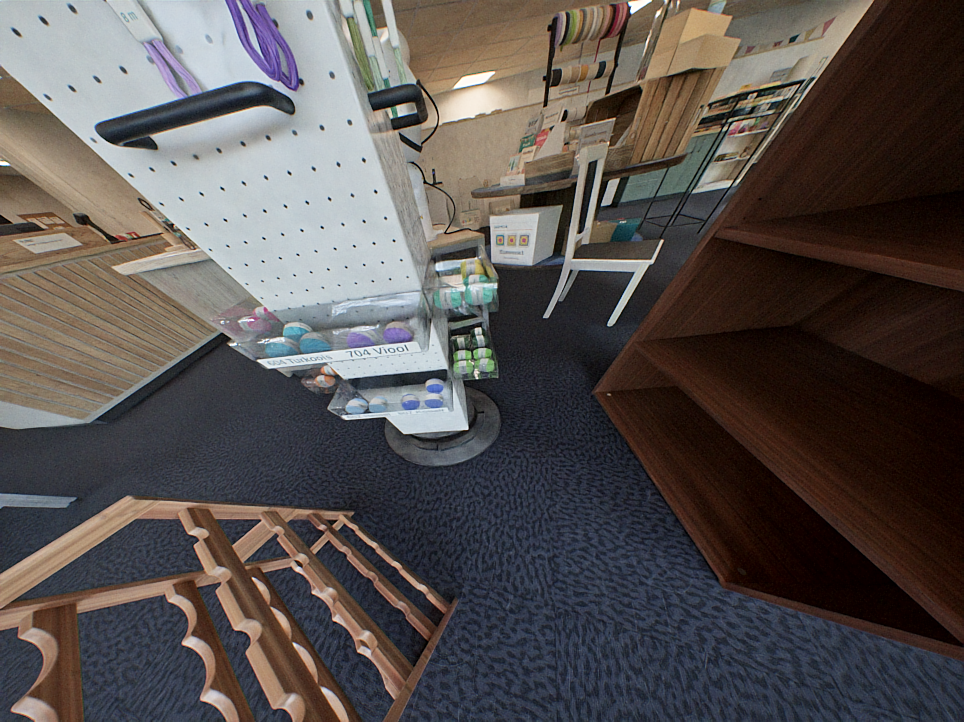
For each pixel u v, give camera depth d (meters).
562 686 0.469
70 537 0.283
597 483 0.743
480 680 0.490
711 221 2.579
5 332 1.118
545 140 1.694
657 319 0.627
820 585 0.487
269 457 1.026
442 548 0.675
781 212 0.410
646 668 0.470
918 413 0.427
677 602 0.529
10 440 1.438
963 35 0.260
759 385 0.523
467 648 0.525
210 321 1.052
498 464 0.841
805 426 0.441
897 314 0.488
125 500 0.309
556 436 0.889
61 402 1.238
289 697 0.212
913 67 0.278
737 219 0.418
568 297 1.735
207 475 1.003
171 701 0.533
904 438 0.401
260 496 0.890
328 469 0.934
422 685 0.496
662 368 0.612
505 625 0.543
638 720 0.429
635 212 3.453
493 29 2.643
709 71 1.414
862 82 0.288
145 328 1.603
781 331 0.640
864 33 0.258
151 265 0.806
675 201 3.596
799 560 0.527
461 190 3.938
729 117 1.697
